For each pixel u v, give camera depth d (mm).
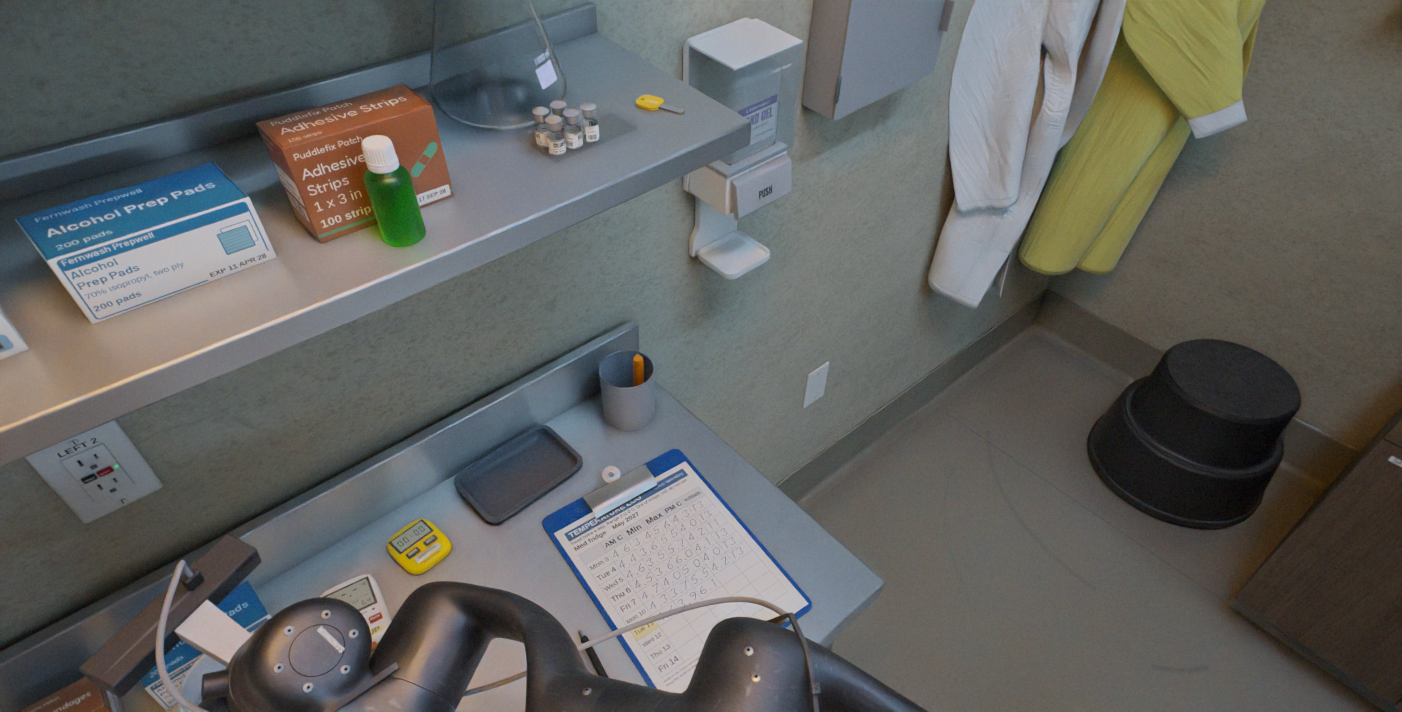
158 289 632
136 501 950
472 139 813
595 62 935
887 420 2400
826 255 1653
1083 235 2166
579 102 872
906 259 1906
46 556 921
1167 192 2291
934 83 1571
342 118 665
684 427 1294
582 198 755
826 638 1065
